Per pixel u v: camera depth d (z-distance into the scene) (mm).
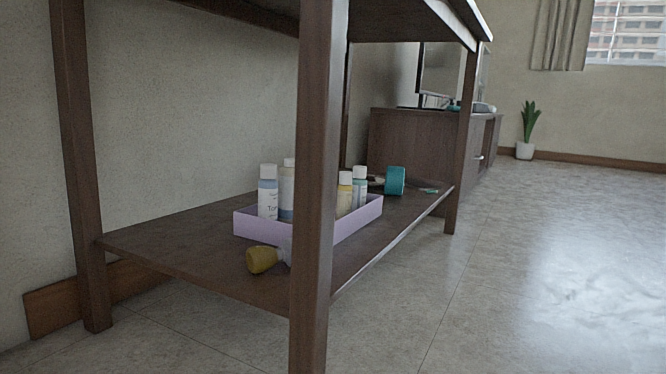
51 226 726
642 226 1752
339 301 944
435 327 855
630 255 1366
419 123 1666
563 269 1211
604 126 3760
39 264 717
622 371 729
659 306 995
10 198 656
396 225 911
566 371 724
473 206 1938
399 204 1104
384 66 2146
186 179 1013
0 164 634
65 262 761
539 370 725
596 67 3695
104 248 705
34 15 640
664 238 1588
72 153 660
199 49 977
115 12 766
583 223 1746
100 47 753
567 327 878
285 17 1146
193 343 749
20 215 674
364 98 1971
